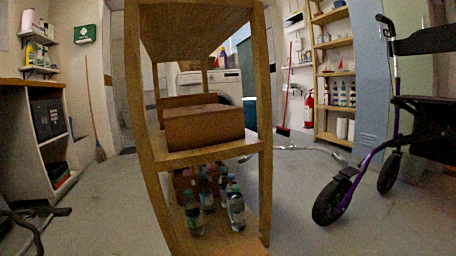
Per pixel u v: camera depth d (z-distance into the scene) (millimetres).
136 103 347
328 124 1807
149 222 759
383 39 777
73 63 1437
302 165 1298
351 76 1422
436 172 710
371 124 980
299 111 2268
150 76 3940
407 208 555
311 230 636
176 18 430
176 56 934
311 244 559
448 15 506
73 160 1127
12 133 582
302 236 614
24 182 634
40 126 733
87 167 1436
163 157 411
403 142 536
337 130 1540
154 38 567
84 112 1578
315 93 1684
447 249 281
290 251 547
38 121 716
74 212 738
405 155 739
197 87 1448
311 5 1662
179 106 762
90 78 1553
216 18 468
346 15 1245
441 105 453
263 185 514
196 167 1018
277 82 2447
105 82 1647
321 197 592
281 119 2571
